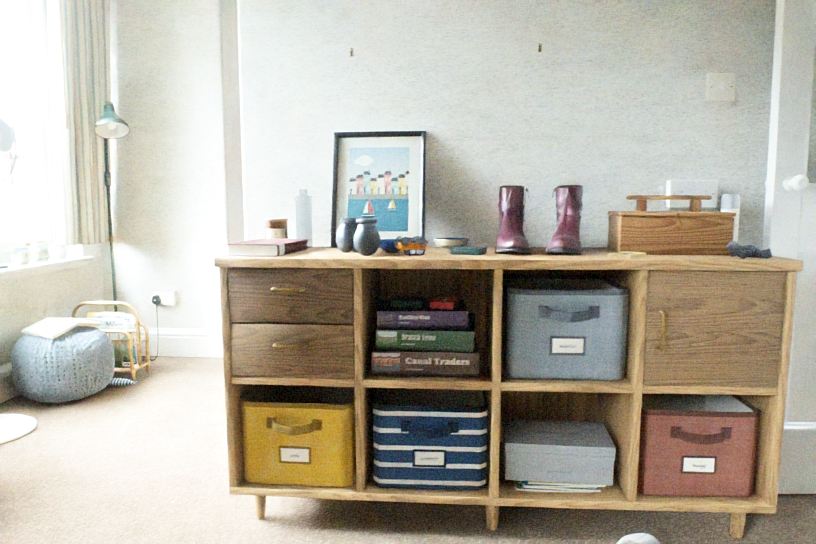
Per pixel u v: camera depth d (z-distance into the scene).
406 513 1.786
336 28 1.922
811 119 1.828
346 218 1.713
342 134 1.946
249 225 2.029
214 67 3.387
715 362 1.532
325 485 1.691
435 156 1.946
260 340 1.633
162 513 1.782
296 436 1.680
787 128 1.717
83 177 3.139
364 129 1.955
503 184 1.937
